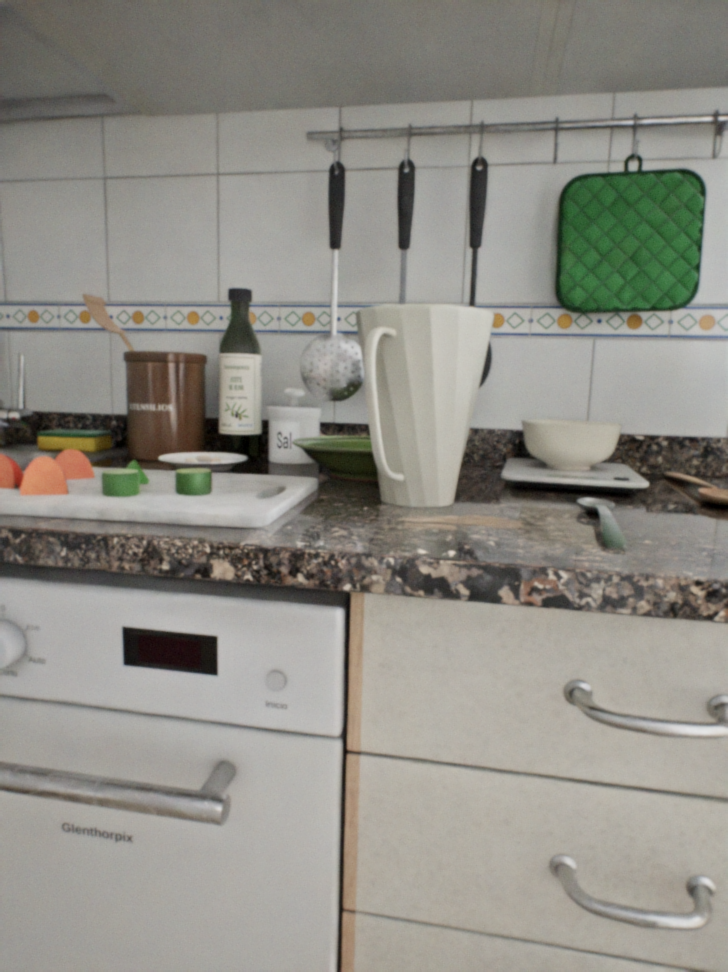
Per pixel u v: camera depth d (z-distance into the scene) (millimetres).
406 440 633
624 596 437
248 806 549
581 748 490
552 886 511
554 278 975
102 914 595
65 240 1109
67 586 546
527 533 547
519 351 1000
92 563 508
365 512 619
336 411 1067
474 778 510
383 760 522
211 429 1099
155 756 559
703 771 476
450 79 894
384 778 524
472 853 520
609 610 440
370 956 552
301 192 1024
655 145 923
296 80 910
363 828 535
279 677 517
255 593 534
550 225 965
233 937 572
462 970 538
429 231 998
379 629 505
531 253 975
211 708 537
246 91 948
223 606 521
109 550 504
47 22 779
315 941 557
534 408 1009
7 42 852
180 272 1080
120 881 586
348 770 528
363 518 591
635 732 481
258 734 537
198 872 569
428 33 780
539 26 759
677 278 888
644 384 974
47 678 562
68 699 562
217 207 1053
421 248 1004
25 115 1057
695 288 888
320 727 521
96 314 999
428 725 510
